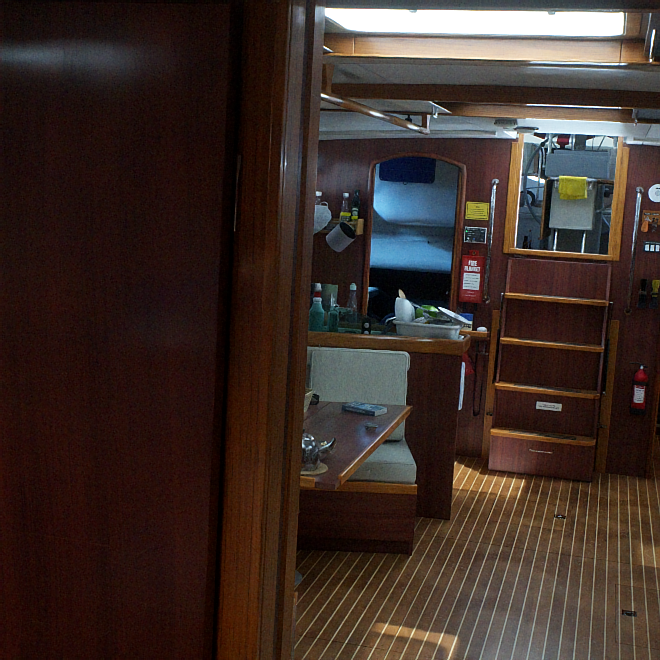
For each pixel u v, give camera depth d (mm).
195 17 930
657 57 2174
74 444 1011
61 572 1032
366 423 4365
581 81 3063
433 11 2245
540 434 6340
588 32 2169
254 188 964
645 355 6443
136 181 963
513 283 6574
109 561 1017
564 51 2220
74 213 983
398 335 5501
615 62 2183
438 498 5470
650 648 4048
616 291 6442
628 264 6405
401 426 5180
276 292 967
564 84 3175
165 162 953
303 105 1037
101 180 972
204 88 935
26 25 973
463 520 5484
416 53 2300
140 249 970
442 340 5365
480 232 6591
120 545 1012
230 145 950
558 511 5734
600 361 6325
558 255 6487
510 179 6515
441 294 10159
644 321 6420
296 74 969
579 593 4567
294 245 1050
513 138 6459
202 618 998
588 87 3219
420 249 7953
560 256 6484
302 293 1078
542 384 6469
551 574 4776
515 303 6533
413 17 2257
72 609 1034
